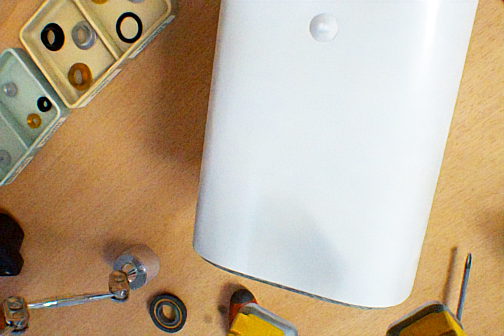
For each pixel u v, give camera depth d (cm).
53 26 43.6
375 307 23.5
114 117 43.8
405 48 20.5
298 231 23.2
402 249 22.7
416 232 23.0
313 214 22.8
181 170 42.5
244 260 24.4
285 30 21.8
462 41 21.2
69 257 48.2
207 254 25.4
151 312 45.2
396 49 20.5
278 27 21.9
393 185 21.8
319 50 21.5
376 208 22.0
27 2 44.7
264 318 17.2
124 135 43.8
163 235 44.3
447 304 37.2
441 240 36.5
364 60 21.0
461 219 35.8
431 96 21.0
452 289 36.9
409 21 20.2
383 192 21.9
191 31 40.0
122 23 41.5
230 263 24.7
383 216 22.1
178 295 44.8
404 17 20.2
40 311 50.7
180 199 43.1
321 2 21.1
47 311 50.3
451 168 35.4
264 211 23.6
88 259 47.5
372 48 20.8
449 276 36.8
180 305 44.0
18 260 47.2
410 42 20.4
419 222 22.9
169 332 44.9
